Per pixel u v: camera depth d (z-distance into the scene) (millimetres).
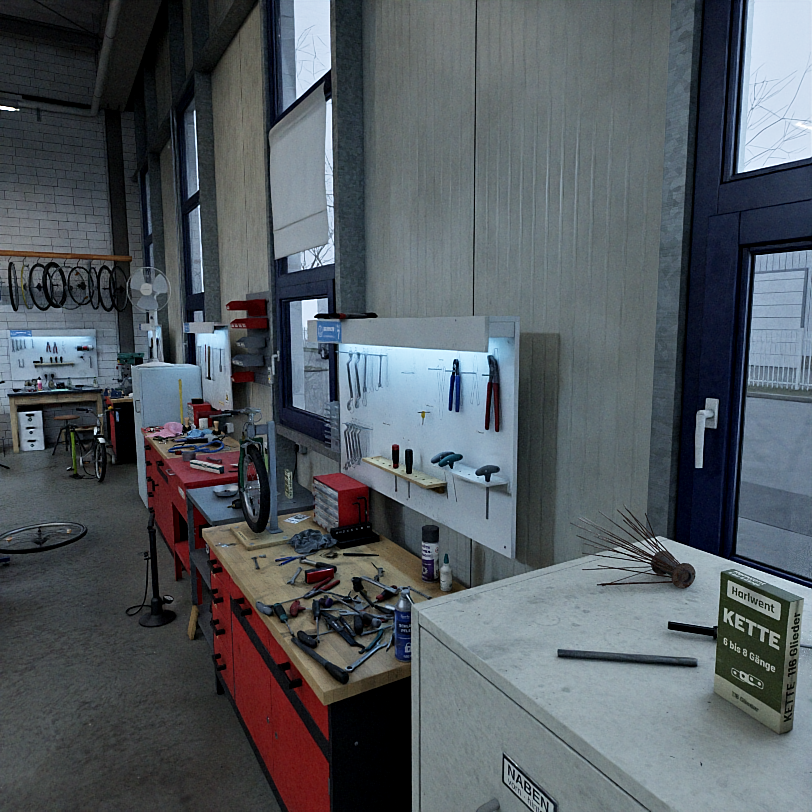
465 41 2242
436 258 2506
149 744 2609
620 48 1657
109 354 9604
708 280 1343
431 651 899
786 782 575
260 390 4785
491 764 786
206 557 3455
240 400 5325
